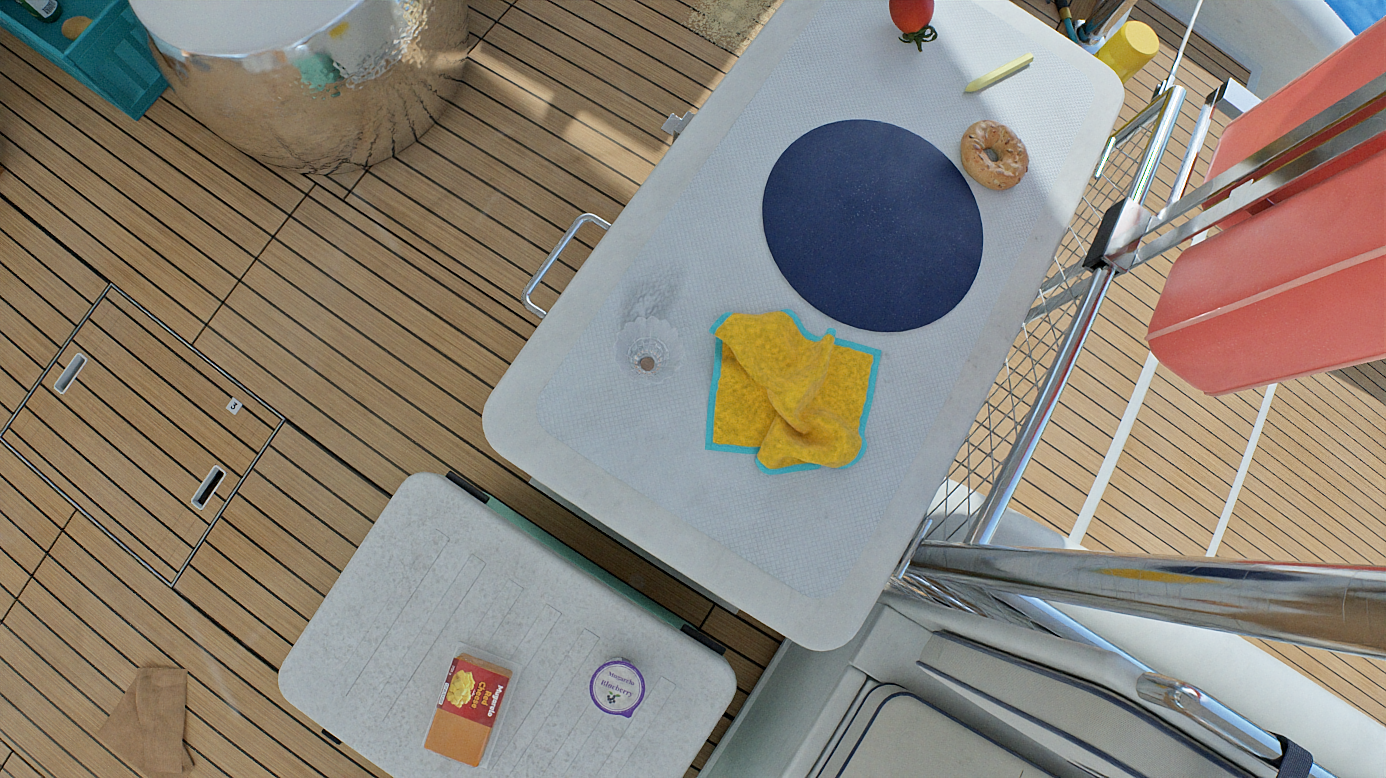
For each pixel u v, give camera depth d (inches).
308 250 53.08
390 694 34.24
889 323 29.44
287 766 45.31
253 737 45.49
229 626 46.93
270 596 47.66
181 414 49.76
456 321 52.91
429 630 35.09
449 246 54.05
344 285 52.76
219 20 39.66
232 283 52.04
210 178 53.62
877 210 30.45
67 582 46.32
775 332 28.32
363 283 52.91
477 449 51.14
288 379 50.95
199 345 50.84
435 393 51.70
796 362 28.59
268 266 52.55
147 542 47.62
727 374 28.20
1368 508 87.83
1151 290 69.45
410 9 44.08
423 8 45.12
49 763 43.52
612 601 36.27
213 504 48.67
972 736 32.39
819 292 29.45
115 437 48.93
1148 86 75.05
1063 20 63.24
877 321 29.41
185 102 44.75
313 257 53.00
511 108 56.85
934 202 30.79
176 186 53.25
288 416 50.40
